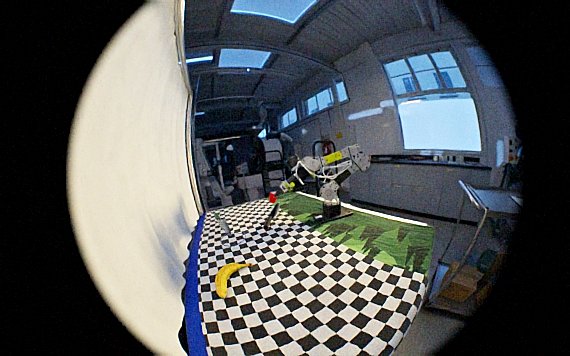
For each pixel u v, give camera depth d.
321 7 0.704
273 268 0.343
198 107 3.598
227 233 0.556
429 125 1.321
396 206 1.697
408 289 0.129
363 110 2.441
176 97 0.435
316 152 4.166
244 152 10.066
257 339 0.087
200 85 2.457
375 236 0.416
